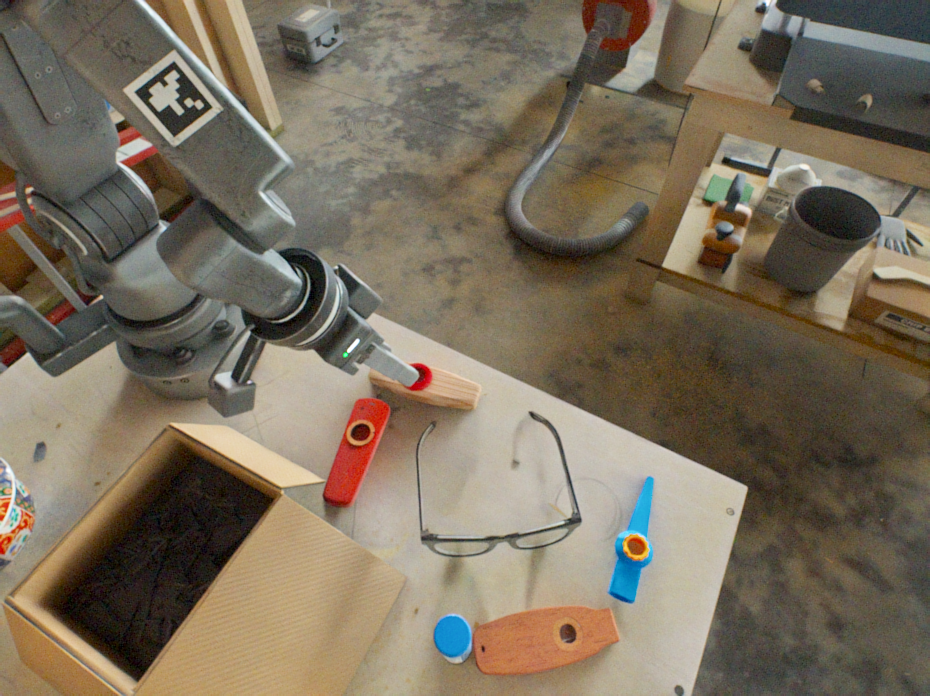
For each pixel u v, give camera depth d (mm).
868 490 1491
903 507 1462
